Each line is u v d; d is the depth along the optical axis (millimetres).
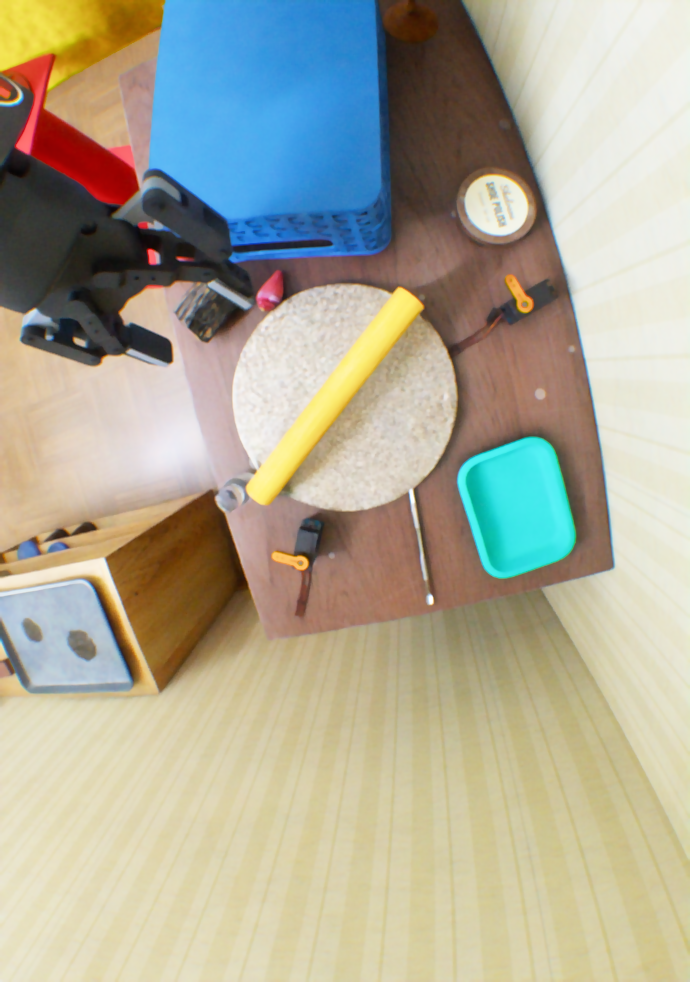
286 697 785
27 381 1395
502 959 272
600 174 279
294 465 420
